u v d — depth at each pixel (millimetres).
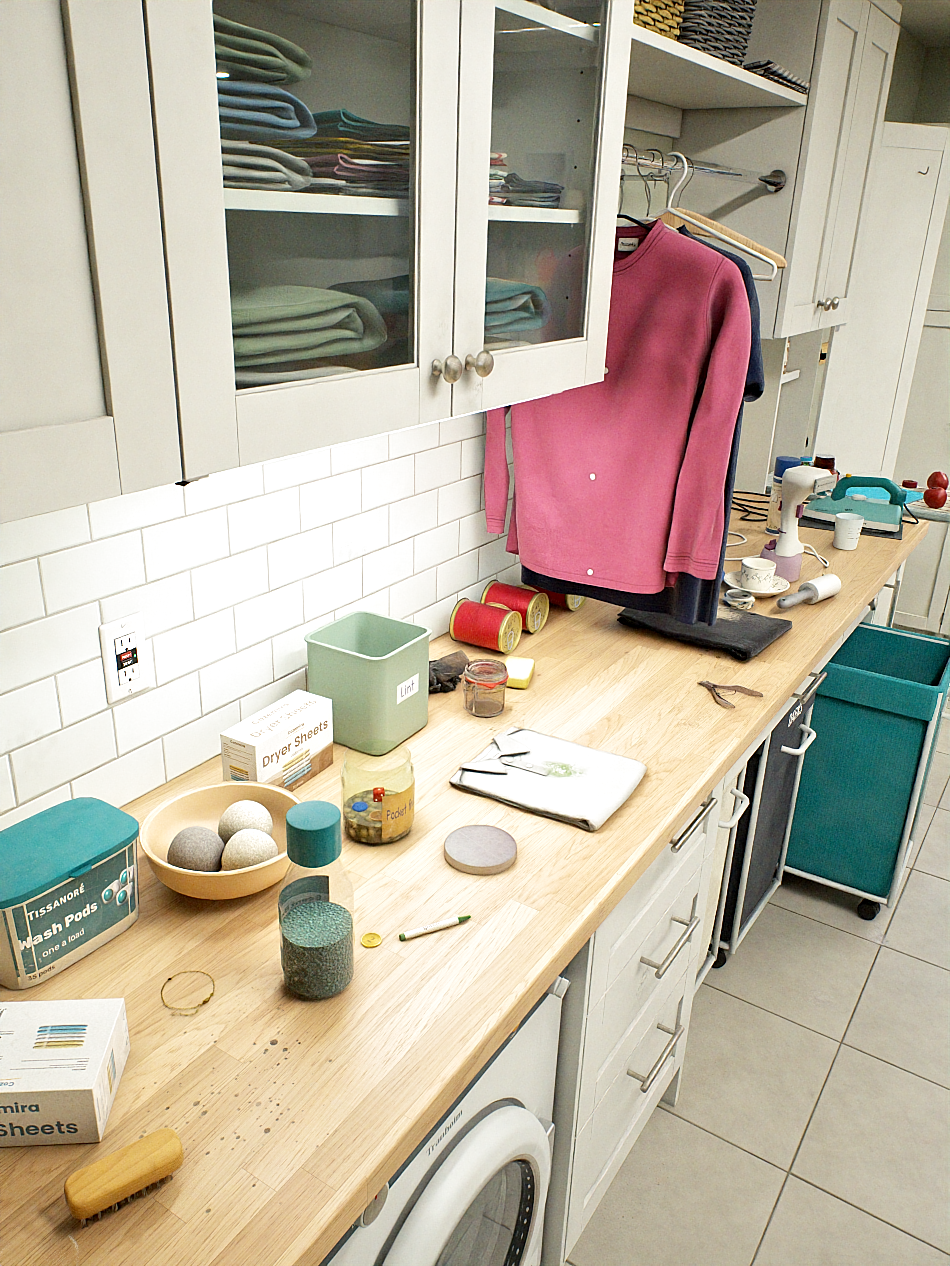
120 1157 844
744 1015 2328
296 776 1450
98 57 770
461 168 1186
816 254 2506
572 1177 1559
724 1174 1936
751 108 2275
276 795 1322
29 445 797
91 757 1332
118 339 843
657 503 1775
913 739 2434
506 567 2179
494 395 1367
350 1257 1047
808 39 2172
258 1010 1050
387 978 1100
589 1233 1813
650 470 1775
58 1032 928
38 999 1055
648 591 1848
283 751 1409
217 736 1529
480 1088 1240
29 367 790
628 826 1395
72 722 1292
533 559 1956
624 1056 1651
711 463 1703
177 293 883
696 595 1906
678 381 1693
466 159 1190
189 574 1402
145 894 1222
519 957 1138
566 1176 1547
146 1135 905
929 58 4237
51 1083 874
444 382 1259
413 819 1361
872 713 2467
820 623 2148
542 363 1457
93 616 1281
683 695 1793
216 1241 814
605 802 1429
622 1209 1859
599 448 1808
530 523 1927
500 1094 1303
